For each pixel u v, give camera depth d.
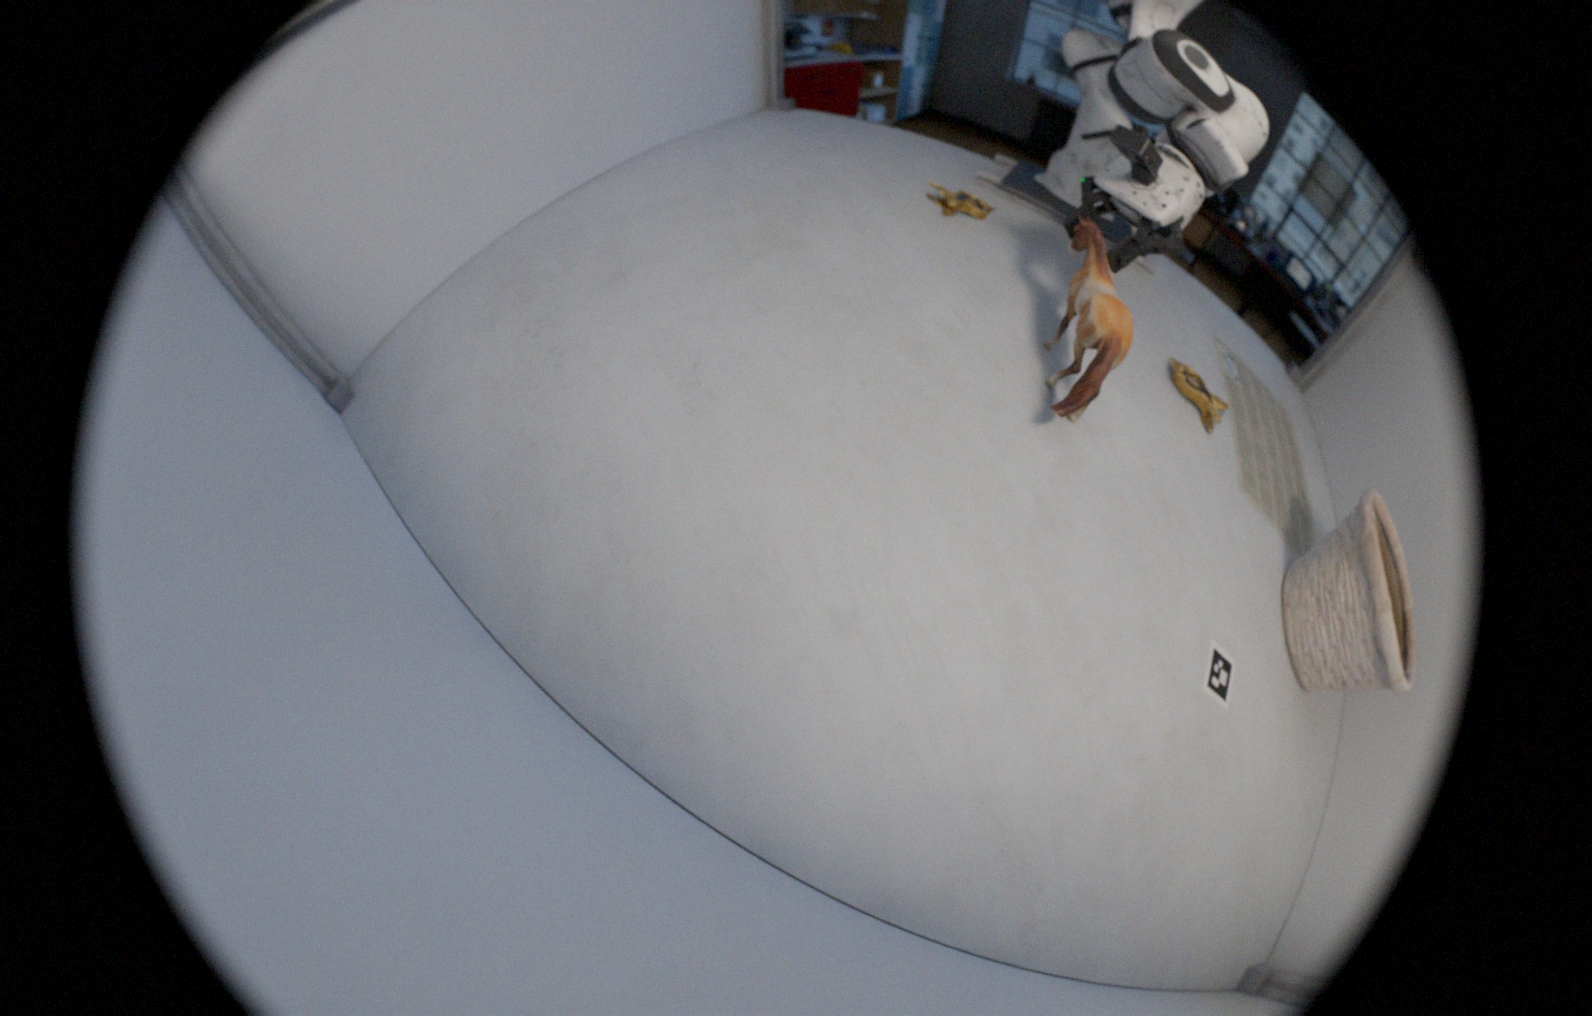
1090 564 0.305
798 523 0.320
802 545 0.314
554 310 0.430
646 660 0.282
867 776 0.252
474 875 0.075
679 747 0.260
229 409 0.101
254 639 0.061
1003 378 0.380
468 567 0.308
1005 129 2.805
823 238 0.475
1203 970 0.121
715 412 0.360
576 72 0.398
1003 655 0.280
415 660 0.156
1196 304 0.507
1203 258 2.363
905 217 0.509
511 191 0.494
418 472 0.347
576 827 0.141
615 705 0.270
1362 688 0.130
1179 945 0.150
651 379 0.377
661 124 0.630
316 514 0.159
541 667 0.279
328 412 0.341
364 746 0.081
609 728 0.264
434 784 0.097
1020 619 0.290
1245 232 1.047
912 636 0.287
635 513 0.325
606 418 0.361
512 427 0.362
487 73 0.284
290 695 0.064
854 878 0.224
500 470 0.344
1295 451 0.374
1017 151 2.782
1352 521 0.167
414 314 0.469
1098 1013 0.104
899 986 0.126
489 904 0.069
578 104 0.457
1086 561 0.306
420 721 0.120
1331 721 0.200
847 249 0.464
